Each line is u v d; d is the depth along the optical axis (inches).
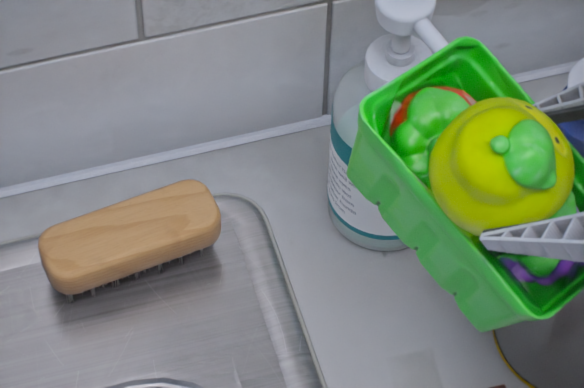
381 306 33.02
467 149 22.67
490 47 35.39
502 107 22.97
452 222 24.24
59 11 30.58
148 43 32.06
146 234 32.23
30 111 32.73
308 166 35.11
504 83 26.22
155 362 32.10
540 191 22.94
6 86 31.90
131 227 32.33
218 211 32.64
